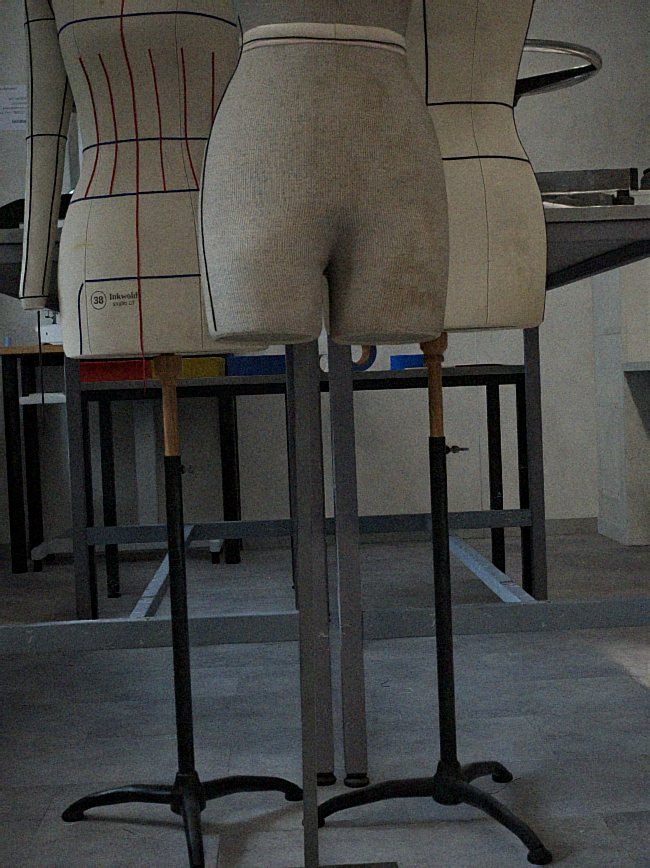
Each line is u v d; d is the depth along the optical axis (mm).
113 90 1943
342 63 1504
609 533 5458
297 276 1493
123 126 1951
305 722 1729
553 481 5646
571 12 5567
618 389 5254
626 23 5579
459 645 3423
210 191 1518
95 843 2039
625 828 2010
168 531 2055
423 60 1929
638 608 2278
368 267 1516
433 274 1528
